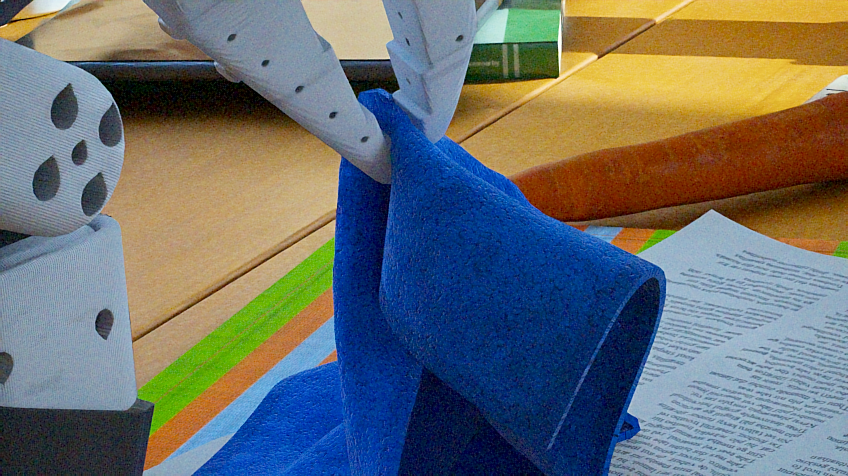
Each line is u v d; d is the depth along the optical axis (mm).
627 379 422
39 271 327
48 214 315
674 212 712
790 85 853
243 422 559
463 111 839
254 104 864
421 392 467
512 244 415
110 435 342
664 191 697
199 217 731
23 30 1011
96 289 337
